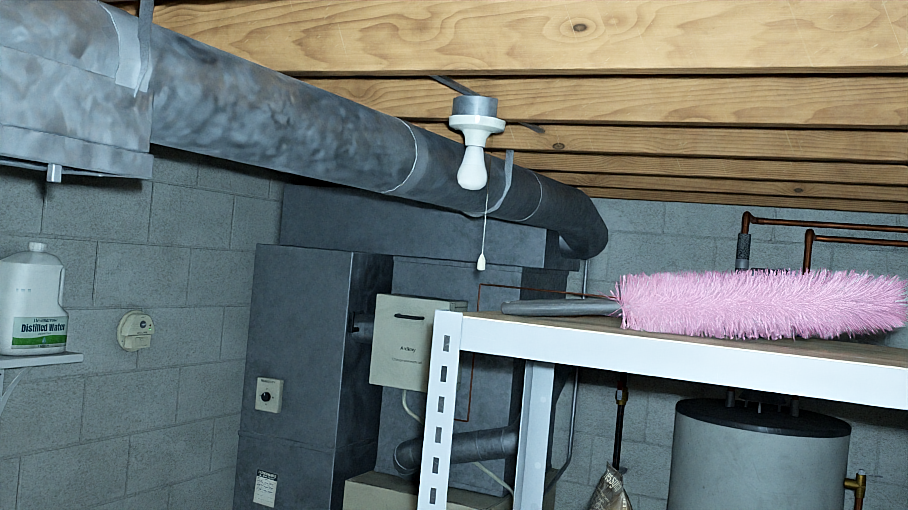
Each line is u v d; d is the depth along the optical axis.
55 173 0.947
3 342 2.226
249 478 3.199
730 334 1.071
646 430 3.393
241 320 3.268
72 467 2.597
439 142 1.825
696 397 3.321
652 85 1.586
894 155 1.786
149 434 2.877
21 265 2.229
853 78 1.450
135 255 2.758
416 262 3.109
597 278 3.496
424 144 1.736
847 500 3.096
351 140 1.483
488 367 2.984
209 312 3.100
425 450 1.094
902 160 1.781
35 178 2.400
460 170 1.729
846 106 1.453
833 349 1.074
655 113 1.582
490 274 2.995
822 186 2.591
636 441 3.407
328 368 3.080
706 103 1.546
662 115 1.576
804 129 1.858
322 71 1.398
